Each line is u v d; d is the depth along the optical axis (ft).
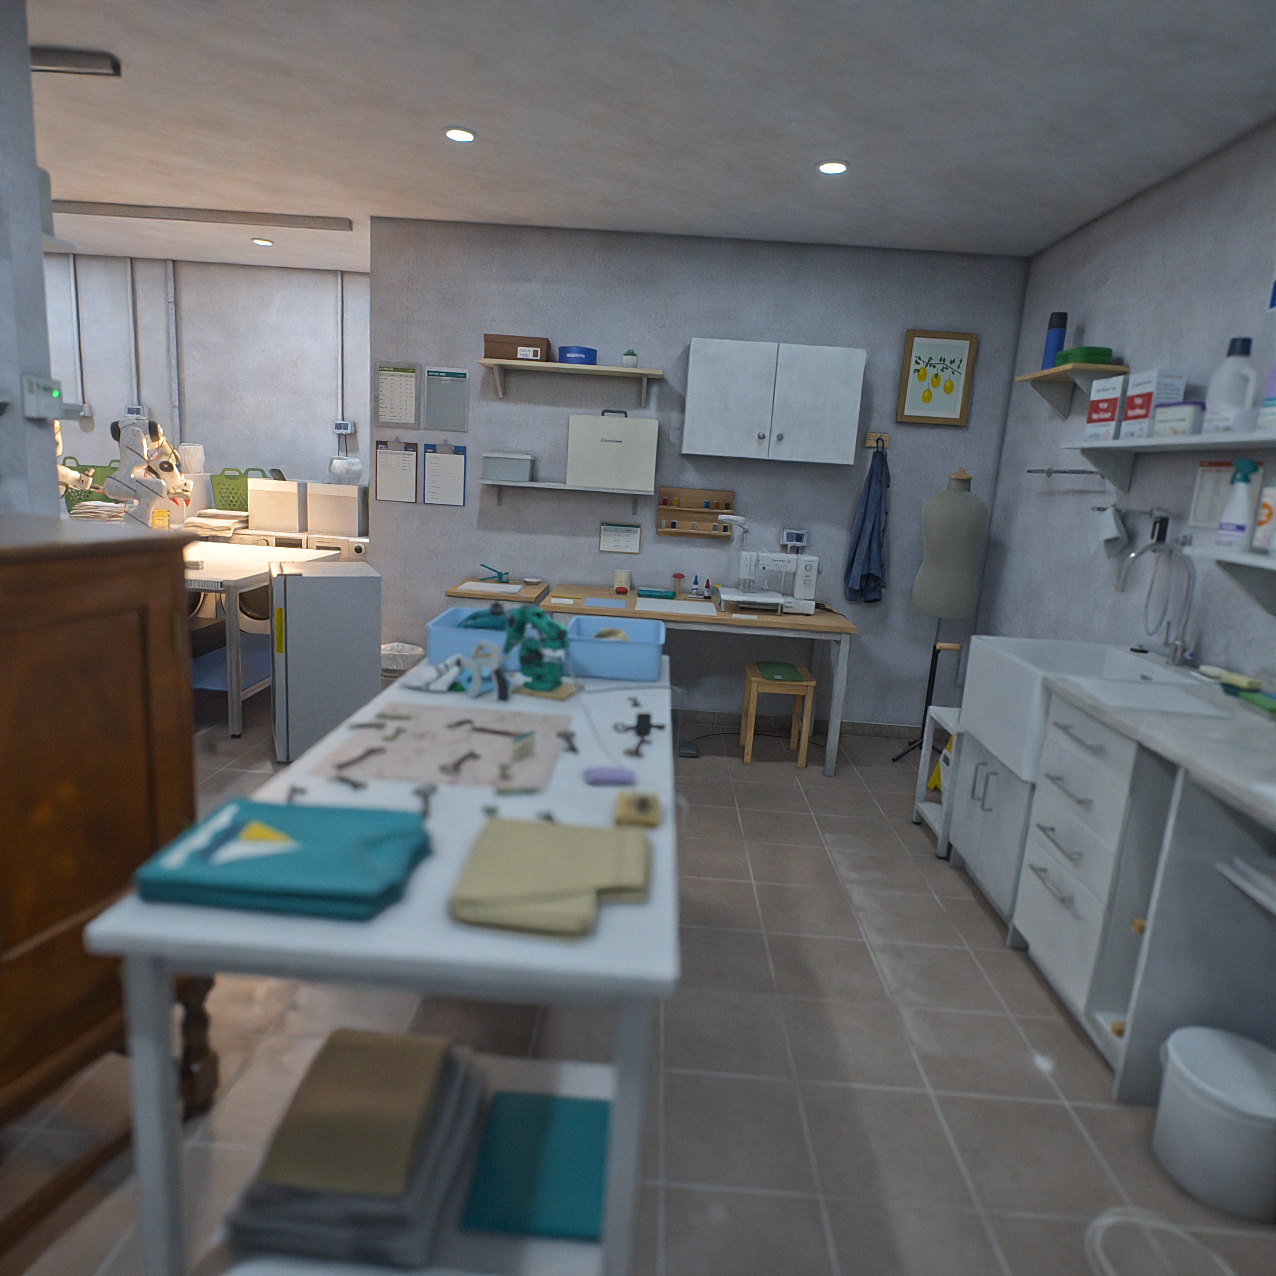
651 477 13.967
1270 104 7.966
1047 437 12.648
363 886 3.710
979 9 6.716
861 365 13.275
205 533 17.110
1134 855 6.748
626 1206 3.725
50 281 18.752
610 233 13.875
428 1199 4.360
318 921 3.628
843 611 14.979
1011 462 13.895
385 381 14.446
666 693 7.658
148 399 19.190
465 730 6.236
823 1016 7.327
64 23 7.991
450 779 5.283
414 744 5.866
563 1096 5.285
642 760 5.878
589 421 13.823
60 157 11.994
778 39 7.390
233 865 3.816
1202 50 7.098
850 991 7.711
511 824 4.478
